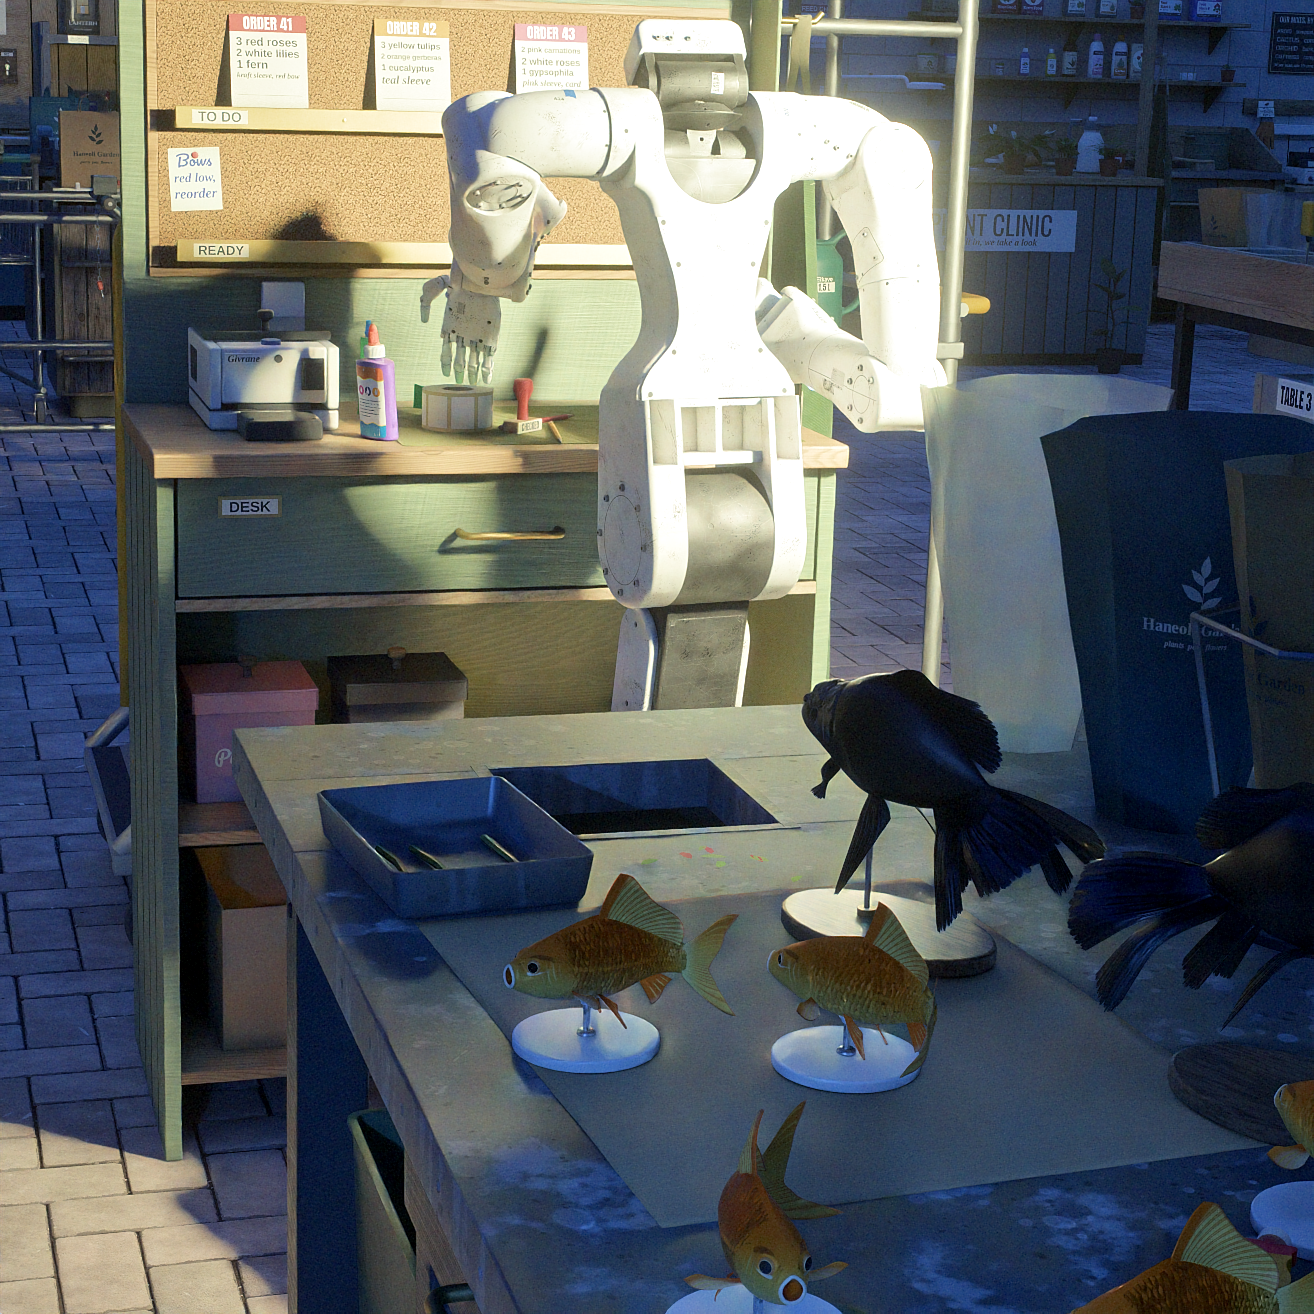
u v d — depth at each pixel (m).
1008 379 12.104
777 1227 1.086
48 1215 3.250
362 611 3.758
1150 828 1.906
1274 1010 1.550
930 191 2.945
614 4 3.656
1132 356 12.845
